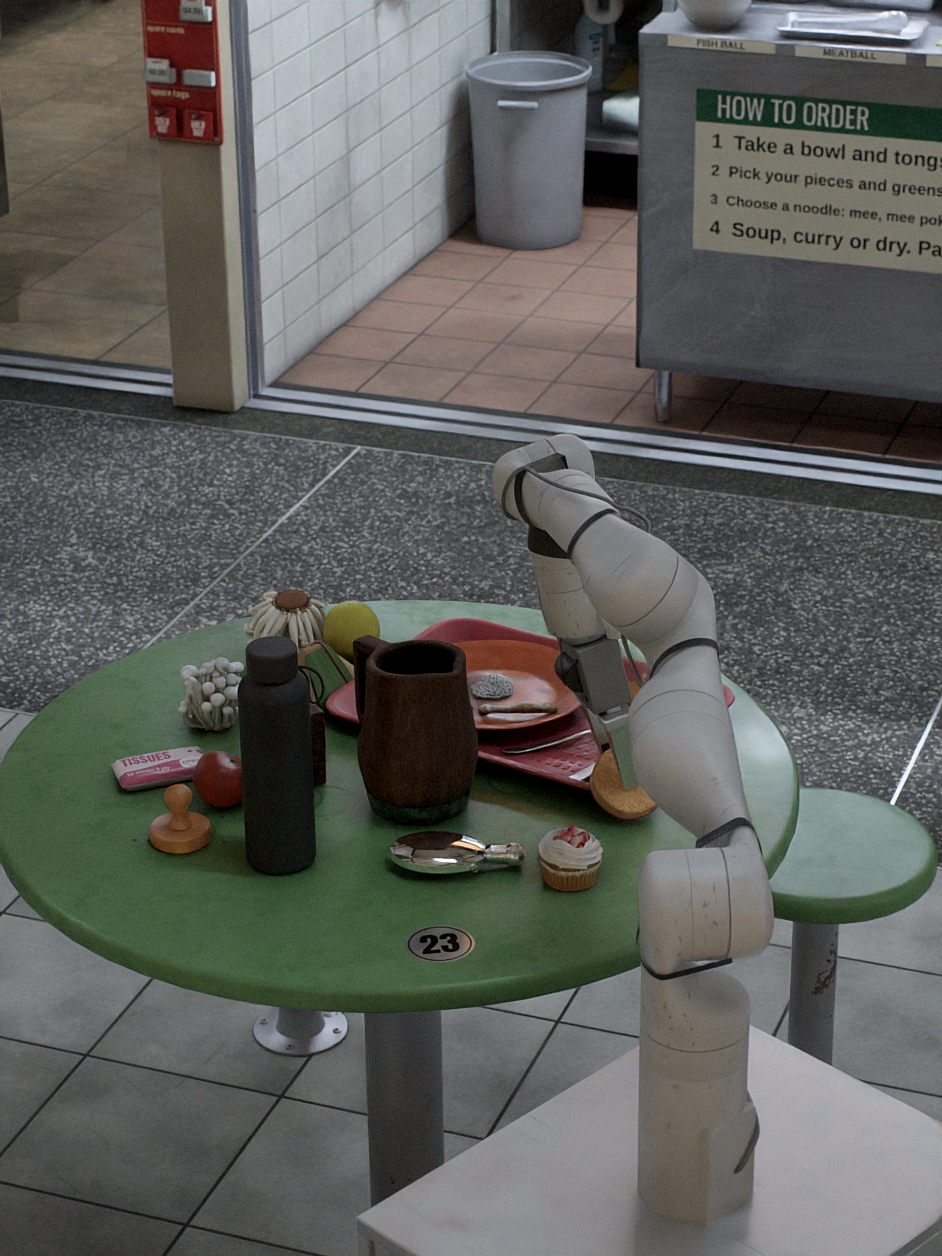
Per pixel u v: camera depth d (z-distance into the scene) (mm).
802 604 5286
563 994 4104
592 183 7733
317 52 6356
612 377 6380
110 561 5505
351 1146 3778
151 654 3430
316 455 5984
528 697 3286
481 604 3545
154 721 3271
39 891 2932
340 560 5495
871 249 5766
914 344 5818
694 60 5734
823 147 5713
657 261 5944
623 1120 2534
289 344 6438
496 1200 2432
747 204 5820
